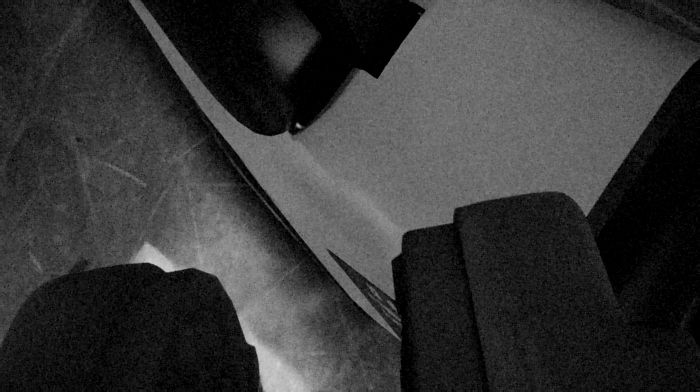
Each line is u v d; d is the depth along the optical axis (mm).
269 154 125
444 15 116
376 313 146
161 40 135
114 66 162
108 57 162
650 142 97
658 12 186
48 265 156
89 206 159
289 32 119
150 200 161
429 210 105
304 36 120
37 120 159
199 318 55
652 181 96
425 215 105
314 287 165
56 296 52
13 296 155
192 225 162
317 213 124
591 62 105
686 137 97
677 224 94
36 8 161
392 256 110
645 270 94
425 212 105
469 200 103
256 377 67
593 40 106
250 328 162
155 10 125
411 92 113
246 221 164
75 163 159
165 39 132
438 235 53
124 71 163
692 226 95
